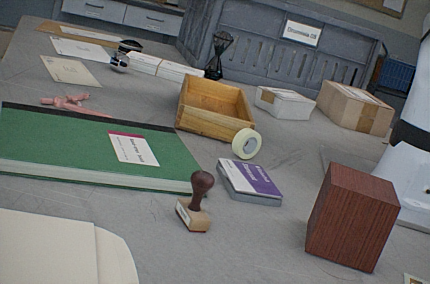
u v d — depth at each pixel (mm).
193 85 1276
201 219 635
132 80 1272
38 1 3660
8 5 3599
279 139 1150
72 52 1368
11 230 506
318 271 632
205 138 1004
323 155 1092
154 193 710
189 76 1269
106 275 499
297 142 1170
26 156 637
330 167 708
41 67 1148
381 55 4224
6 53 1178
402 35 4725
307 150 1132
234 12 1557
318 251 665
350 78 1739
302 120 1394
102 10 3253
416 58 4871
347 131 1431
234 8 1552
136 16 3336
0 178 614
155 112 1071
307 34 1632
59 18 3757
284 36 1615
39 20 1708
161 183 717
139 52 1537
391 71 4222
